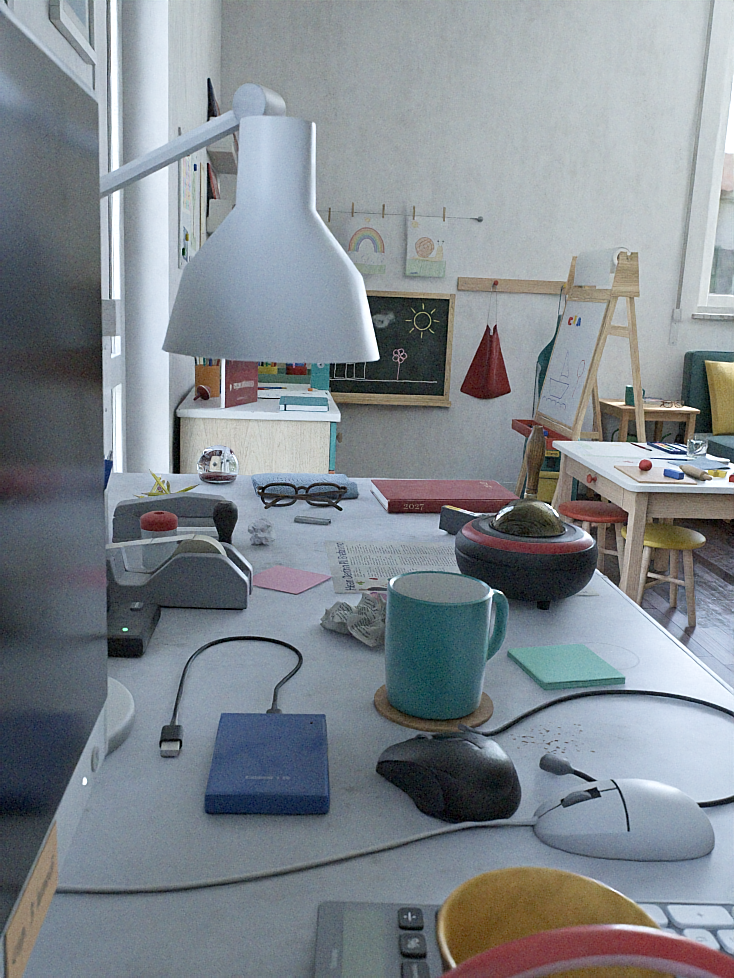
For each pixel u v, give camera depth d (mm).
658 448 3589
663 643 891
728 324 5109
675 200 4939
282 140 485
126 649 799
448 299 4926
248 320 469
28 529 334
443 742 602
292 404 2732
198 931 469
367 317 510
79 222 402
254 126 486
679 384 5156
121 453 2484
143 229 2470
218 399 2932
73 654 411
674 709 748
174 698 729
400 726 698
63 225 374
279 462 2743
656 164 4890
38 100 332
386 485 1461
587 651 844
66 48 1241
